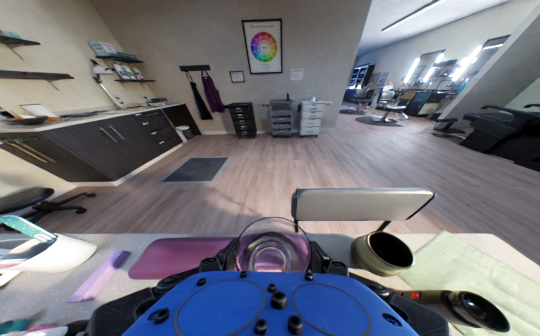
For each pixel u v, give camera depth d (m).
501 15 2.682
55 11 1.471
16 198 1.021
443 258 0.290
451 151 2.072
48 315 0.235
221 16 1.831
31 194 1.060
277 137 2.886
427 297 0.181
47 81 1.407
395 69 5.175
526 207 1.138
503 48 2.080
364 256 0.251
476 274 0.265
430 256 0.294
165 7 1.777
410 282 0.257
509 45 2.025
